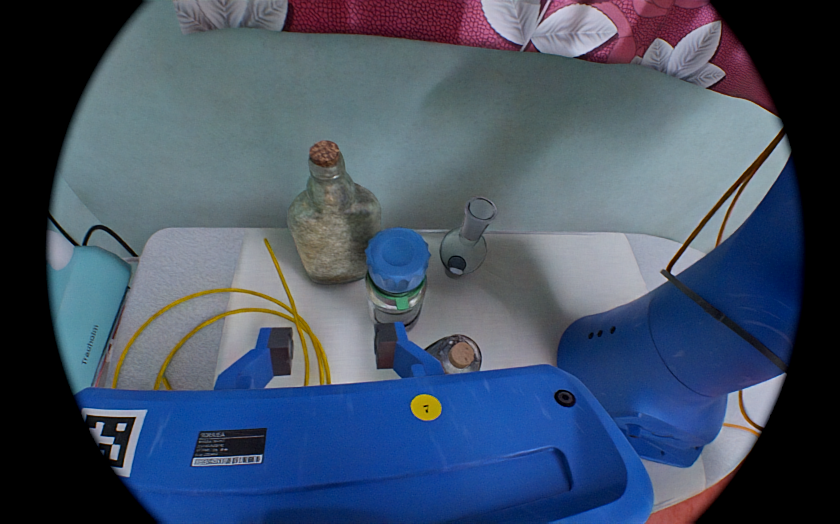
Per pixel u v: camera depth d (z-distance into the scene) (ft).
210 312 1.182
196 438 0.293
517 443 0.342
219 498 0.254
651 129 1.430
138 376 1.026
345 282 1.274
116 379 0.997
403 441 0.330
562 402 0.396
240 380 0.396
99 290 1.062
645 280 1.524
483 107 1.297
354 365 1.162
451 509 0.280
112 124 1.156
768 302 0.582
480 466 0.322
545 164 1.605
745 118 1.356
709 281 0.695
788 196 0.556
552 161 1.589
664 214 2.068
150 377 1.033
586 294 1.438
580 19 0.684
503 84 1.211
